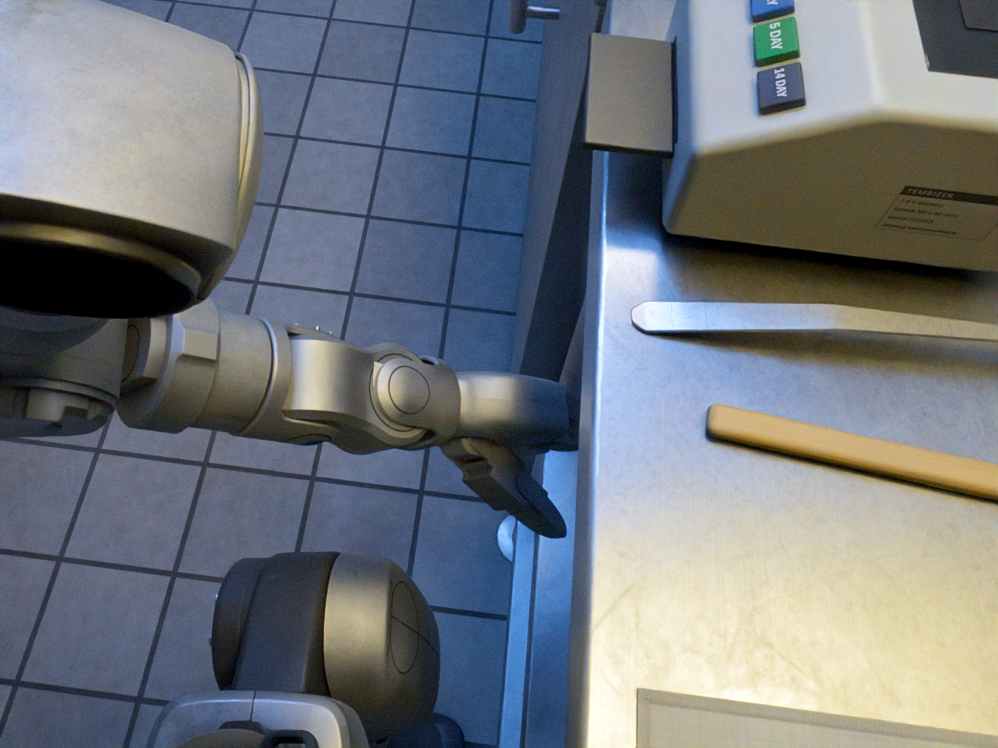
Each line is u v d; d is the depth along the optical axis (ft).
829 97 1.199
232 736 1.324
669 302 1.374
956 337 1.304
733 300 1.399
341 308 4.798
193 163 0.621
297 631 1.683
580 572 1.210
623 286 1.405
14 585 3.984
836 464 1.254
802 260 1.445
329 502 4.239
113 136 0.593
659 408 1.297
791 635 1.138
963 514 1.232
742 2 1.363
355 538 4.155
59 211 0.557
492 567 4.110
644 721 1.075
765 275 1.427
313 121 5.484
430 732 3.659
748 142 1.230
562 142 2.559
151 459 4.315
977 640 1.144
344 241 5.026
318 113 5.519
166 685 3.796
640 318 1.366
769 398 1.313
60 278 0.662
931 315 1.400
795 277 1.427
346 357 1.519
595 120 1.415
